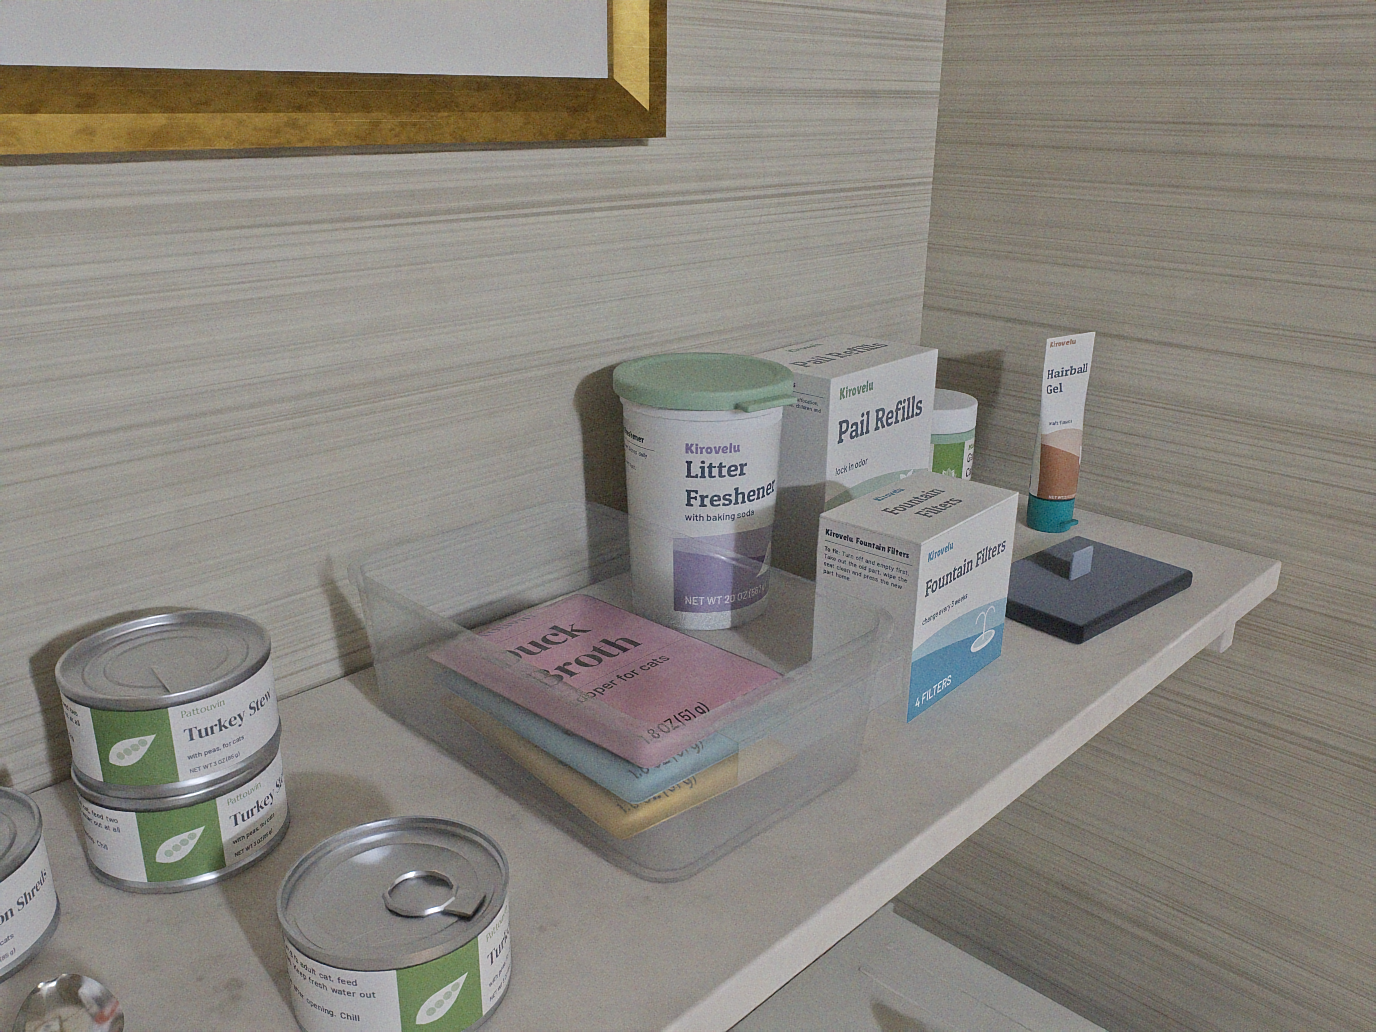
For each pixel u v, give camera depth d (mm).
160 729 385
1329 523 689
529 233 575
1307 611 710
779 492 667
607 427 646
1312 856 745
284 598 526
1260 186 671
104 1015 344
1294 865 754
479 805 457
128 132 415
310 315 502
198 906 399
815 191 726
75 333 435
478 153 543
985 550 542
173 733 387
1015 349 803
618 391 580
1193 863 803
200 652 419
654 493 584
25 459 433
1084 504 795
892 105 762
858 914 420
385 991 327
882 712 528
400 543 564
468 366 568
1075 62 727
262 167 471
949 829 459
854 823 449
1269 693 739
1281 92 652
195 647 423
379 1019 330
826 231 744
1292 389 686
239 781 407
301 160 482
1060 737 519
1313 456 687
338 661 555
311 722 515
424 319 543
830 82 711
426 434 560
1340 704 710
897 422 684
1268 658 734
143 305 450
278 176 476
